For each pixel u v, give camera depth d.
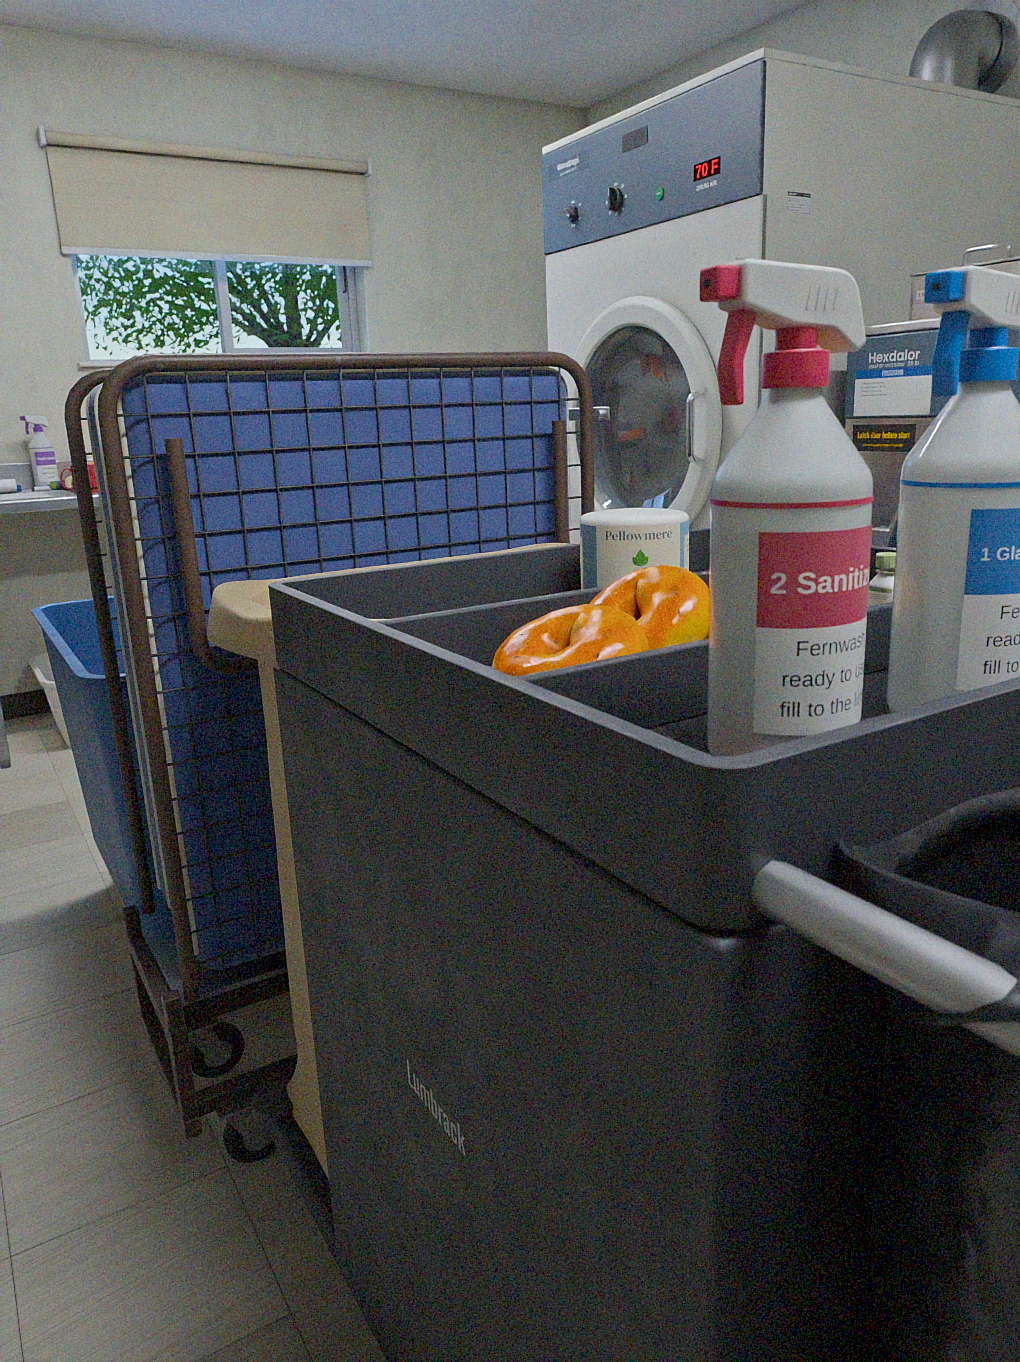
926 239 2.454
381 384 1.341
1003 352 0.564
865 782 0.445
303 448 1.295
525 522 1.504
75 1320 1.258
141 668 1.238
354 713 0.760
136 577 1.212
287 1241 1.366
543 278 4.741
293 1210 1.419
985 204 2.541
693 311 2.394
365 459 1.348
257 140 3.941
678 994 0.448
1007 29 2.932
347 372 1.329
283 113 3.971
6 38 3.444
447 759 0.622
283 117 3.974
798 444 0.498
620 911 0.478
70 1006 1.944
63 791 3.100
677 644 0.644
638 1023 0.481
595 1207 0.553
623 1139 0.513
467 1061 0.679
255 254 4.012
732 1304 0.476
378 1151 0.902
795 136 2.170
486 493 1.457
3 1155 1.550
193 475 1.233
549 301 2.903
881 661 0.747
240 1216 1.412
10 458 3.721
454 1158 0.734
